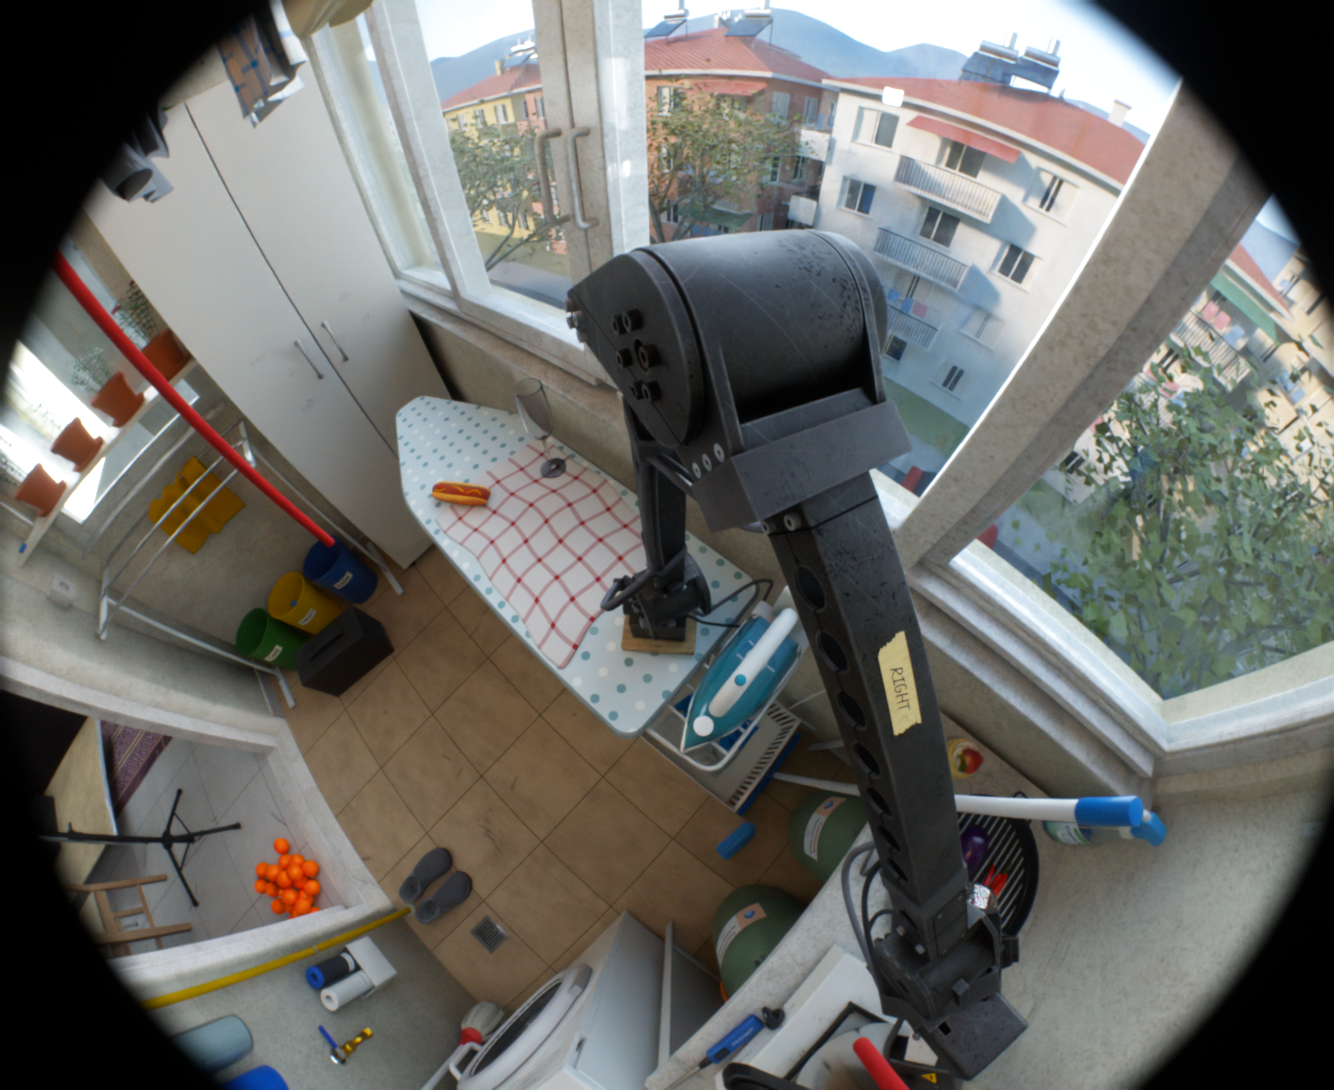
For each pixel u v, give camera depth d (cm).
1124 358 19.9
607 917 106.9
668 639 62.6
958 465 36.3
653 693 60.9
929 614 53.0
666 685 61.5
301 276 67.2
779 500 11.5
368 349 96.3
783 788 129.0
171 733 76.1
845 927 48.9
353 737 130.5
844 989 39.7
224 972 34.1
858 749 16.4
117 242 25.2
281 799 113.6
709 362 10.1
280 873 91.2
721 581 70.2
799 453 11.6
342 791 119.5
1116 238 13.7
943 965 15.5
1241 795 22.6
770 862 116.6
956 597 50.6
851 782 129.1
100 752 86.2
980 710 60.1
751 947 72.2
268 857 100.4
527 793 126.4
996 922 23.1
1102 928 31.6
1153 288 13.9
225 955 40.7
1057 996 29.0
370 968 64.9
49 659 36.2
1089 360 20.6
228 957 41.0
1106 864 39.6
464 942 98.1
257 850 100.7
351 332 88.6
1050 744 50.9
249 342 65.6
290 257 61.7
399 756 128.9
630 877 114.0
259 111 23.2
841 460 12.0
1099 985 24.7
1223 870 19.6
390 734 132.7
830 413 12.3
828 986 40.2
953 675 59.7
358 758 126.7
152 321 53.3
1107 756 40.9
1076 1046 19.9
